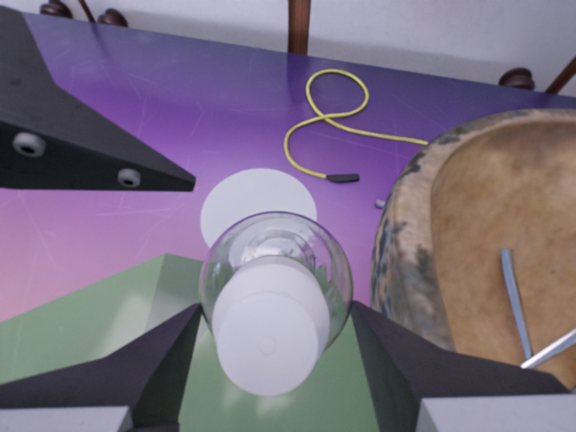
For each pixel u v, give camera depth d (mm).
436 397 70
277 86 482
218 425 257
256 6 568
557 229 267
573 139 231
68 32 560
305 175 392
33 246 340
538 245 272
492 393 71
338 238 346
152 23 653
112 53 527
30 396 71
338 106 459
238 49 533
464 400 67
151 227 353
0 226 353
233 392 269
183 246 341
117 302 309
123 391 72
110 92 474
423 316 149
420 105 460
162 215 361
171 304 308
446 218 259
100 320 300
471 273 283
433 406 66
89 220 358
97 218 359
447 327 147
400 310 161
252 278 81
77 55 524
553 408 65
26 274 324
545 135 230
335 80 490
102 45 539
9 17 82
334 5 533
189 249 339
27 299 310
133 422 67
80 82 487
